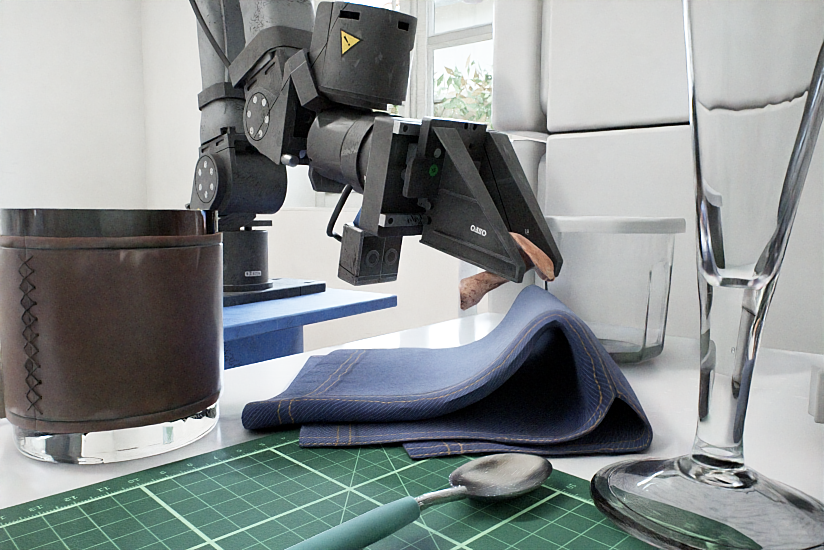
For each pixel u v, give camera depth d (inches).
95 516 7.64
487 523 7.55
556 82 23.09
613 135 21.91
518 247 14.30
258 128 19.81
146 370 9.46
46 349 9.10
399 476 8.86
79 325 9.06
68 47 88.61
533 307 14.27
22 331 9.15
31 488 8.61
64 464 9.42
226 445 10.24
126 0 94.39
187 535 7.21
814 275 18.46
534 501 8.14
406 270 66.76
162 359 9.60
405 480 8.73
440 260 63.86
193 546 6.98
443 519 7.64
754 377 14.77
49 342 9.08
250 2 20.57
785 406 12.57
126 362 9.30
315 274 75.71
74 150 90.15
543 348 15.08
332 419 10.52
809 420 11.73
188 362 9.96
